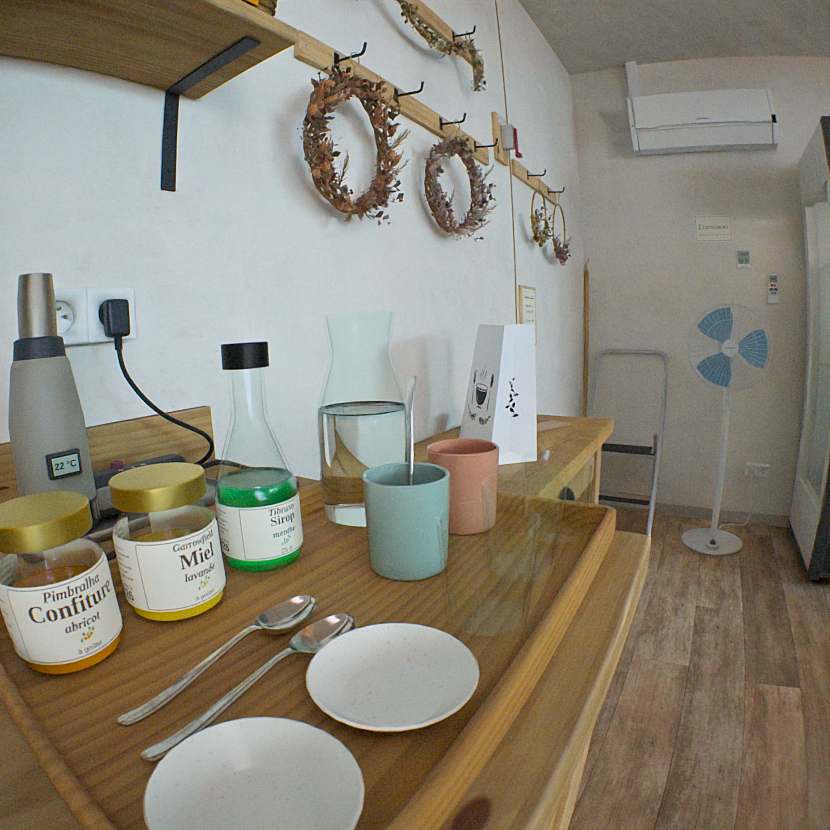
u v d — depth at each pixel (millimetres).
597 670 233
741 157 2105
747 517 2365
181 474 288
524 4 1841
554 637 242
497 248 1625
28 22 349
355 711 201
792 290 2087
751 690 1159
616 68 2367
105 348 584
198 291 701
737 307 2272
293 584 330
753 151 2059
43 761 130
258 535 331
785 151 1958
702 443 2479
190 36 475
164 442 649
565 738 188
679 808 823
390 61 1055
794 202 1993
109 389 593
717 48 1937
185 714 196
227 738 168
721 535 2202
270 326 829
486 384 1051
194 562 274
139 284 618
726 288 2290
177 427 666
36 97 447
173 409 680
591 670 233
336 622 271
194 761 155
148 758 162
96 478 447
